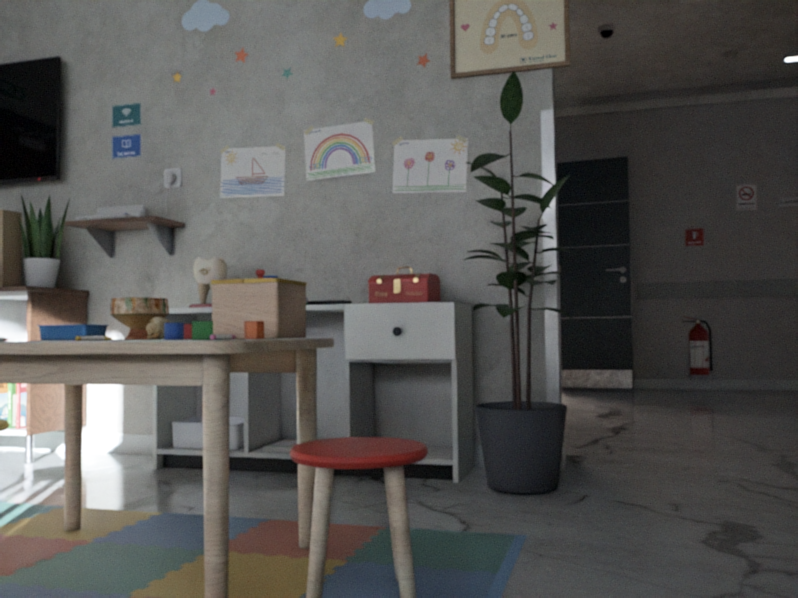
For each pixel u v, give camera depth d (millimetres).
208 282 2974
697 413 4588
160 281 3282
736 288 6331
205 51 3264
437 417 2891
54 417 3153
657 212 6542
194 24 3284
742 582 1530
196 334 1513
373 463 1338
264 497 2377
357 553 1742
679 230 6486
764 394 5842
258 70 3189
